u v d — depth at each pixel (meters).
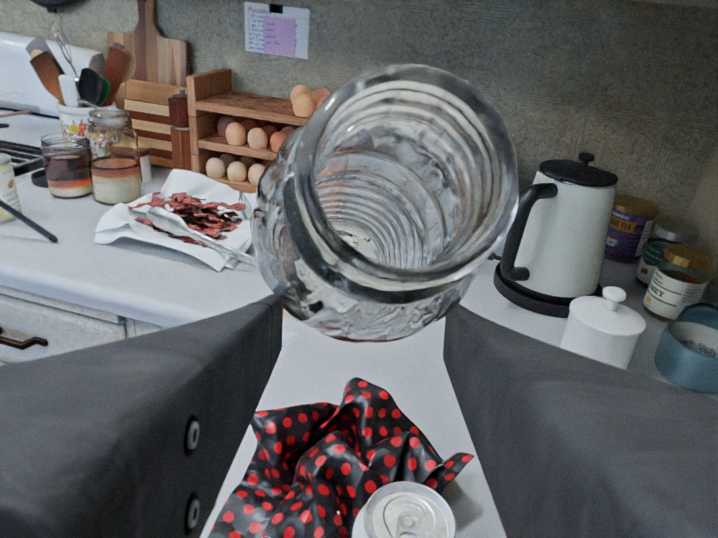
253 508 0.496
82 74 1.153
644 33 1.029
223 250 0.912
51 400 0.054
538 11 1.062
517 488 0.070
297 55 1.226
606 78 1.078
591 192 0.801
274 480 0.519
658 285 0.869
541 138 1.160
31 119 1.390
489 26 1.097
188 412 0.064
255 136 1.148
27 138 1.419
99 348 0.075
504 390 0.079
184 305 0.807
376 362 0.724
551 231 0.834
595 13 1.037
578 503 0.051
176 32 1.286
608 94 1.089
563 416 0.060
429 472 0.460
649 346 0.816
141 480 0.050
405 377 0.701
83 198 1.134
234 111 1.127
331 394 0.660
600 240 0.840
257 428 0.516
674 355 0.726
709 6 0.979
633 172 1.138
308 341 0.753
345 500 0.468
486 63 1.127
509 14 1.078
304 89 1.193
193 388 0.067
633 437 0.052
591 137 1.132
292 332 0.769
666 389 0.069
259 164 1.192
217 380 0.076
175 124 1.193
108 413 0.052
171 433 0.058
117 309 0.826
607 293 0.692
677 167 1.111
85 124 1.189
